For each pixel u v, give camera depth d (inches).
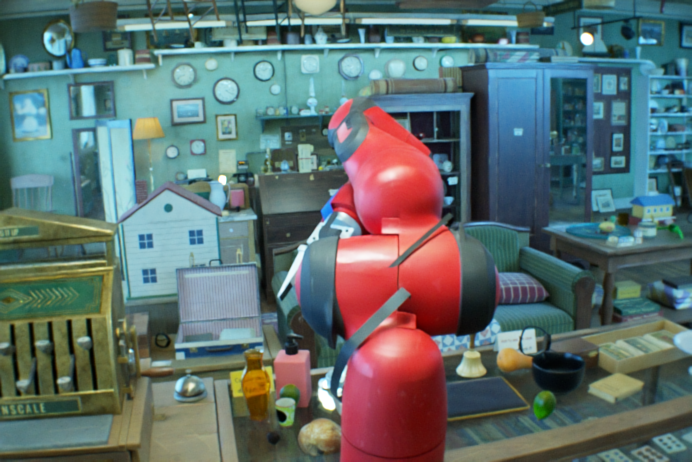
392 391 22.64
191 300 134.82
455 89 221.77
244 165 301.83
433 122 231.08
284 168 217.45
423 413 22.99
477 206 227.29
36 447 43.28
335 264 25.28
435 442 23.76
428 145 232.19
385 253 25.31
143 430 50.24
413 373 22.66
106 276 53.22
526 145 217.66
